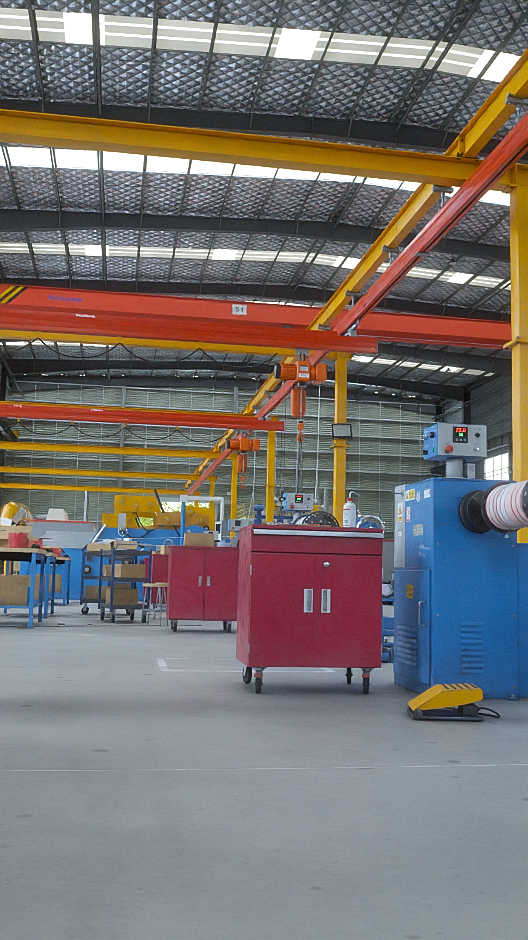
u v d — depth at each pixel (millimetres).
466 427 4714
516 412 7042
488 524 4170
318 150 7016
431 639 4430
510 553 4531
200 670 5429
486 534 4520
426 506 4588
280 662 4452
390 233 9211
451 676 4407
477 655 4442
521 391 7001
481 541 4511
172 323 10212
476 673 4430
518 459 6971
